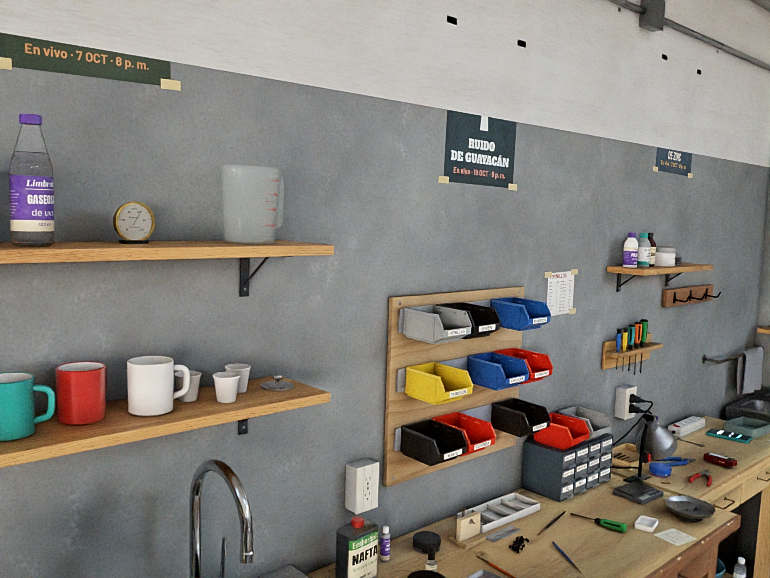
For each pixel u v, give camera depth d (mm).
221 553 1443
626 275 2593
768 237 3466
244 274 1493
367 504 1750
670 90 2678
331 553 1747
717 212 3078
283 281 1567
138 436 1172
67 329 1262
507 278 2113
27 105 1179
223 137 1432
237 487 1259
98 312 1296
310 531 1693
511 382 1910
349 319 1709
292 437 1628
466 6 1873
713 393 3250
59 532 1288
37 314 1224
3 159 1163
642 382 2764
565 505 2144
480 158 1974
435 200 1869
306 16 1536
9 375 1142
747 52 3125
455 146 1899
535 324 1964
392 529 1886
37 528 1260
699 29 2790
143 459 1385
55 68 1203
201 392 1411
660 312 2807
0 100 1151
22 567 1249
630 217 2570
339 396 1712
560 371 2359
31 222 1073
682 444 2789
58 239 1235
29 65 1175
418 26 1763
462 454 1845
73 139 1235
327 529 1730
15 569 1241
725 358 3124
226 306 1476
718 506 2446
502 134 2028
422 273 1864
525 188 2128
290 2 1505
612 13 2353
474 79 1923
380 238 1750
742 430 2908
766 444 2819
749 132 3227
